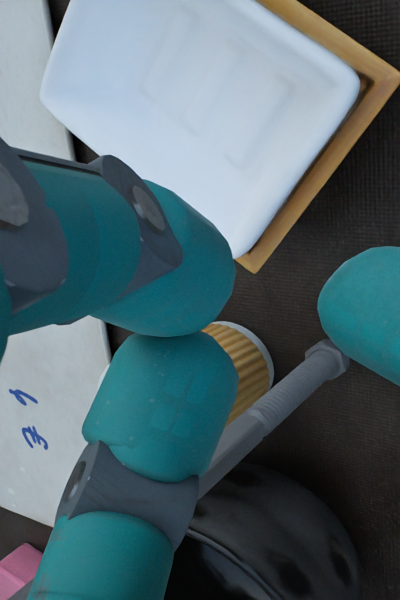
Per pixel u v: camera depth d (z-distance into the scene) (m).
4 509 0.525
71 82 0.283
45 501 0.481
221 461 0.221
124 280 0.072
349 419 0.321
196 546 0.380
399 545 0.333
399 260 0.103
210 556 0.381
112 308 0.085
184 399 0.102
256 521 0.292
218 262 0.094
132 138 0.281
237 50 0.257
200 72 0.271
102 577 0.089
